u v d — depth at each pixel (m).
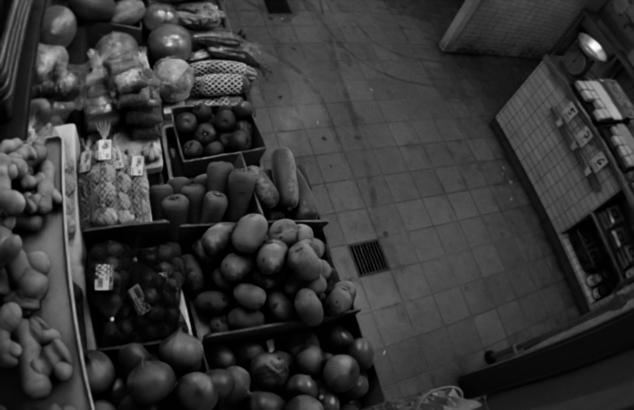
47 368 0.474
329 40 3.276
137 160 1.013
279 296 0.947
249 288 0.915
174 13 1.521
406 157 2.905
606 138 2.347
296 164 2.636
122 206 0.932
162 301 0.825
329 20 3.404
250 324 0.912
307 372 0.920
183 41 1.399
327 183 2.632
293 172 1.170
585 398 0.484
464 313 2.463
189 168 1.254
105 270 0.789
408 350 2.265
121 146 1.134
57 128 0.956
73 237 0.852
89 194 0.926
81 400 0.498
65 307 0.550
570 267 2.774
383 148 2.886
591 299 2.624
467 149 3.114
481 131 3.259
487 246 2.742
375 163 2.806
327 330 1.082
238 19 3.130
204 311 0.932
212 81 1.405
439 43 3.642
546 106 2.755
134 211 0.952
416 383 2.186
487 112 3.398
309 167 2.651
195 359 0.702
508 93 3.627
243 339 0.941
